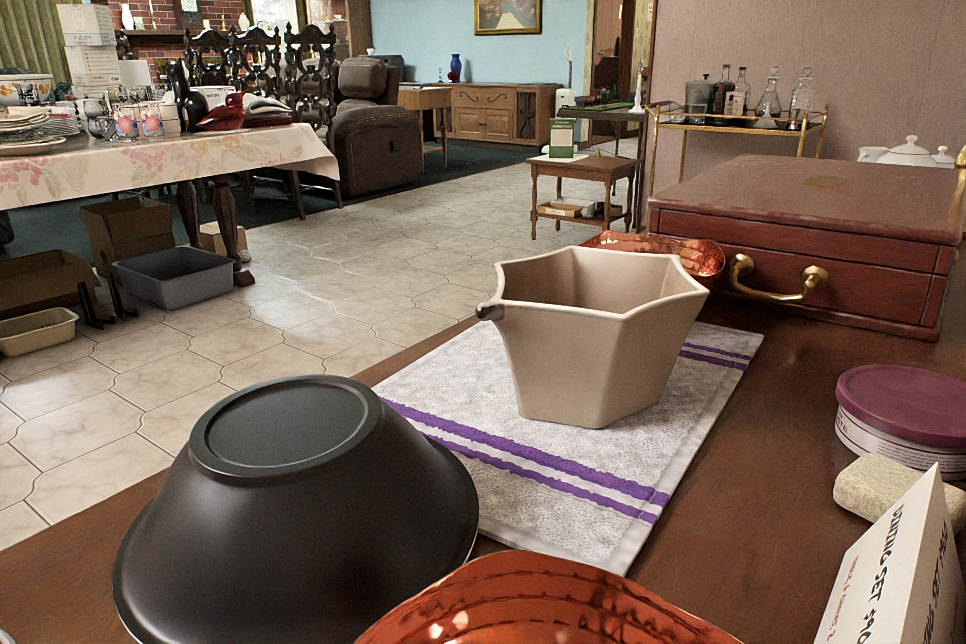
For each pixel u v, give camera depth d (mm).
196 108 2734
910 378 461
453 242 3902
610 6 10947
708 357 565
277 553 298
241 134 2696
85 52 2991
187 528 309
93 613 320
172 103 2636
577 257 536
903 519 299
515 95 7081
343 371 2355
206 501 309
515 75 7553
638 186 4052
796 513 382
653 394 476
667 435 451
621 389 446
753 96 3276
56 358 2486
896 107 2931
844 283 627
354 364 2406
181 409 2119
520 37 7362
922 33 2794
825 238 624
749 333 610
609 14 10999
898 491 362
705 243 659
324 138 4993
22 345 2502
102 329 2734
